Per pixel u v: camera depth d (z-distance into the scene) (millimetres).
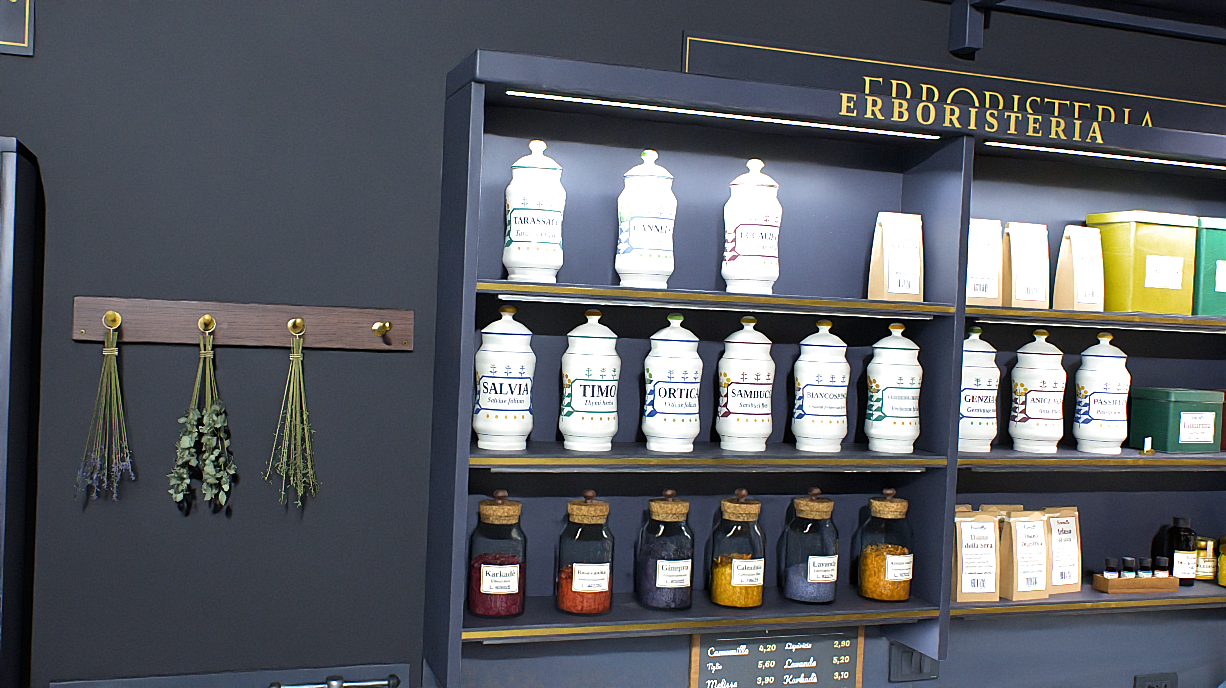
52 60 1895
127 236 1941
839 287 2356
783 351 2321
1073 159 2464
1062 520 2408
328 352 2053
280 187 2016
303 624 2056
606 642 2220
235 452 2009
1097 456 2337
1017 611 2286
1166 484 2643
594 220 2185
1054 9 2479
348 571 2078
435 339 2104
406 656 2117
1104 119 2557
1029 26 2496
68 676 1937
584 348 2042
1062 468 2320
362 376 2073
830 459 2141
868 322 2380
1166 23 2575
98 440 1938
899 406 2227
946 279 2243
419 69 2085
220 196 1985
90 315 1908
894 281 2262
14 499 1770
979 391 2301
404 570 2110
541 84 1918
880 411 2238
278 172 2014
